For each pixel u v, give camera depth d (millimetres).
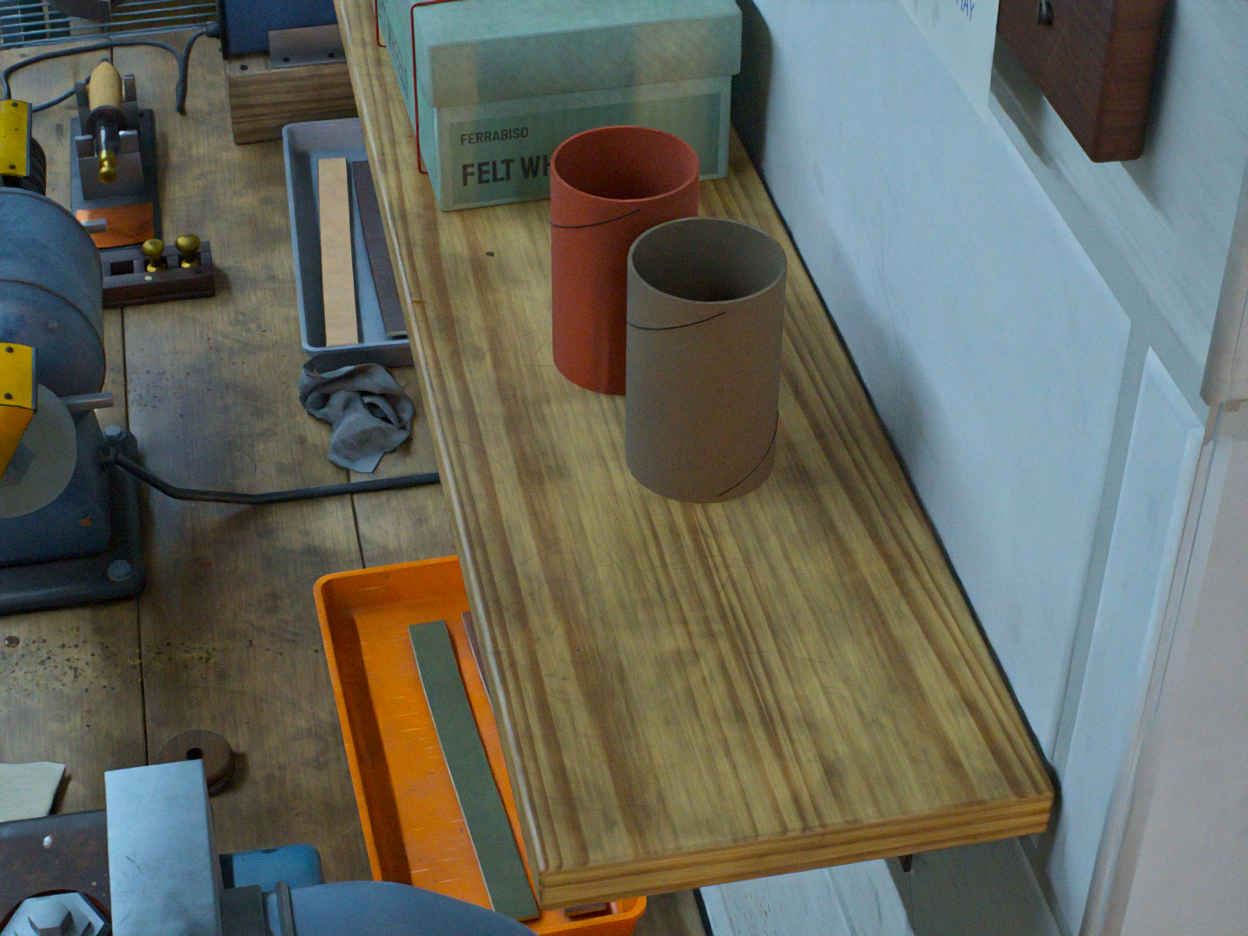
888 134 810
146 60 2197
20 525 1551
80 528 1563
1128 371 621
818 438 848
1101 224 625
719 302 762
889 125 807
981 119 710
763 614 771
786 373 880
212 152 2056
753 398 794
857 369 890
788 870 703
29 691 1502
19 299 1426
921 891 890
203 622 1559
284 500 1659
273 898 1050
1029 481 709
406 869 1382
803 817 698
